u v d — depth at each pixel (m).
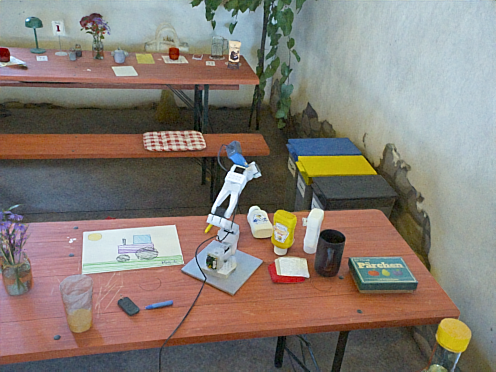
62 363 2.122
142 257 1.549
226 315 1.366
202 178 3.447
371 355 2.282
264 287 1.475
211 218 1.377
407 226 2.397
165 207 3.192
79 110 4.421
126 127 4.195
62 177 3.416
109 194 3.276
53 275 1.454
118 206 3.162
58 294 1.391
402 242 1.728
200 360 2.181
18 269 1.334
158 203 3.226
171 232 1.672
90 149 2.769
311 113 3.631
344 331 1.431
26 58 3.112
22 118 4.181
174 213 3.141
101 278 1.457
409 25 2.341
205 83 3.068
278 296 1.446
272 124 4.492
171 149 2.807
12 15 3.979
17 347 1.231
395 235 1.761
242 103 4.711
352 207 2.375
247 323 1.347
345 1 3.021
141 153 2.782
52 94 4.344
